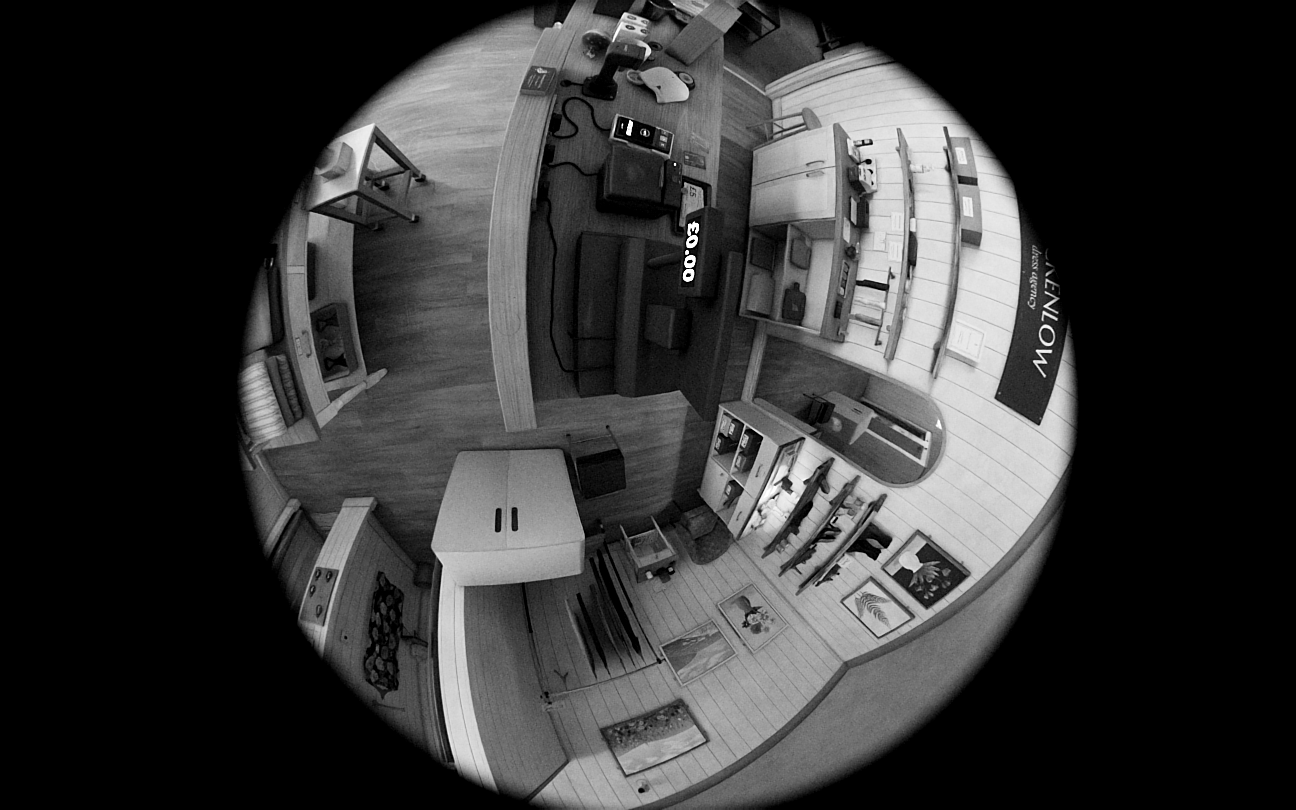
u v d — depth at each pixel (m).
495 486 1.207
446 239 0.832
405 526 1.292
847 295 1.195
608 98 0.307
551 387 0.651
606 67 0.197
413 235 0.706
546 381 0.637
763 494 1.855
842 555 1.267
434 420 1.208
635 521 2.582
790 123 1.025
